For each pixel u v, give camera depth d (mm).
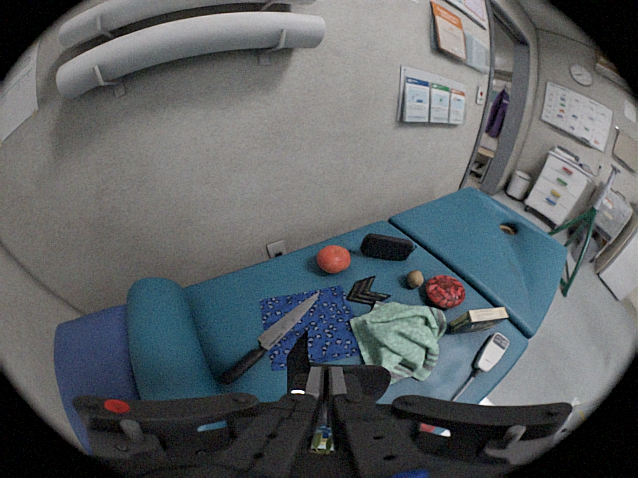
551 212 1311
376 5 287
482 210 747
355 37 376
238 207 626
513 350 281
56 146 218
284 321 422
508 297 408
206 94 365
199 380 229
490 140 1997
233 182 562
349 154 681
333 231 932
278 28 232
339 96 512
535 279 432
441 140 852
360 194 847
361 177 783
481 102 770
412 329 334
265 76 392
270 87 420
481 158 2253
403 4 287
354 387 66
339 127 590
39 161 199
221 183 546
